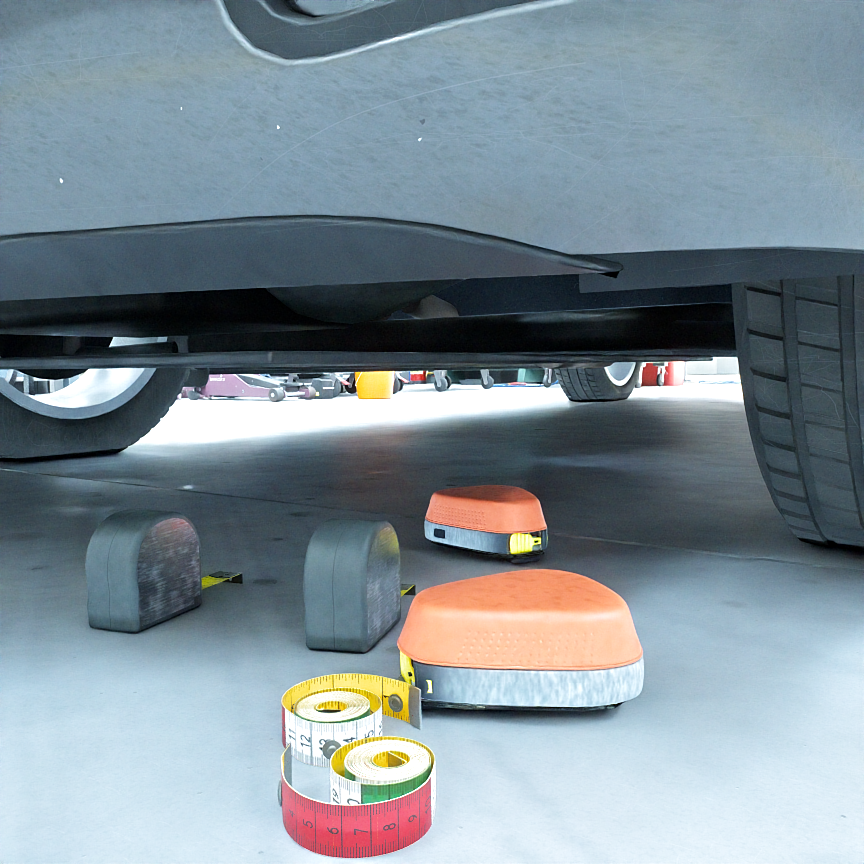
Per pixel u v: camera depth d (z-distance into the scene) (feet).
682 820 1.099
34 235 1.426
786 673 1.610
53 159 1.313
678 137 1.087
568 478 4.350
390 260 1.275
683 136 1.086
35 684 1.598
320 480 4.379
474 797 1.160
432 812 1.096
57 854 1.041
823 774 1.219
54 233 1.411
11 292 1.555
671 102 1.069
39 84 1.237
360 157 1.177
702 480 4.225
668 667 1.645
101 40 1.180
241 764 1.265
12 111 1.274
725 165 1.100
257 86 1.150
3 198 1.388
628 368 13.429
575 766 1.246
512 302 5.008
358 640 1.720
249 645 1.801
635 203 1.134
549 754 1.285
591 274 2.006
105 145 1.272
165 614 1.963
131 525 1.912
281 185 1.236
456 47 1.058
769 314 2.069
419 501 3.669
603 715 1.424
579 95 1.068
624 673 1.384
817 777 1.210
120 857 1.032
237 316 3.322
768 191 1.116
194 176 1.265
